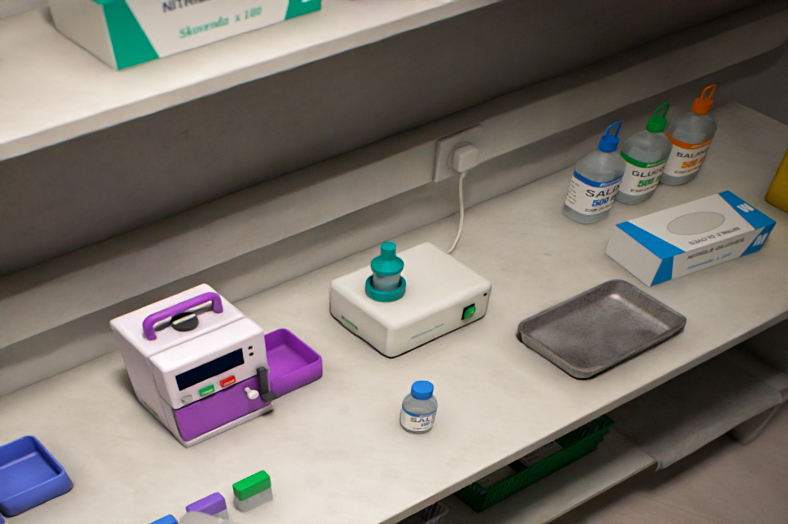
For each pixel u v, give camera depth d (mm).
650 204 1601
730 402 2044
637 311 1428
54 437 1284
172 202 1214
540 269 1496
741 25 1535
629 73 1467
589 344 1385
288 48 855
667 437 1983
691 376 2094
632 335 1396
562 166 1662
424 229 1563
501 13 1266
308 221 1327
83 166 1090
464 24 1244
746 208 1483
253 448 1268
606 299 1446
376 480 1233
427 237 1550
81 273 1165
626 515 2234
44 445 1275
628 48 1487
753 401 2042
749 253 1514
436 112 1357
